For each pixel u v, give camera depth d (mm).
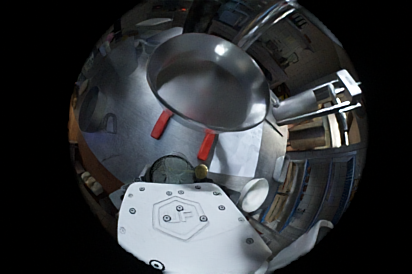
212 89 86
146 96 205
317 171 652
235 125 81
